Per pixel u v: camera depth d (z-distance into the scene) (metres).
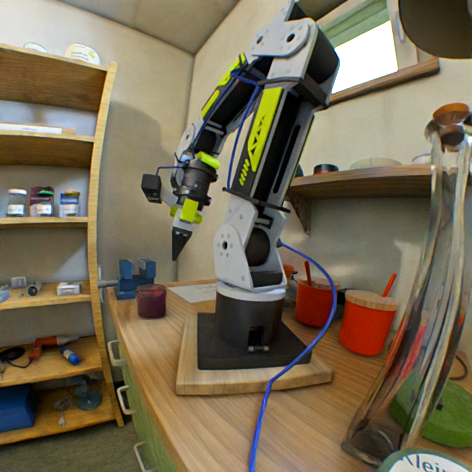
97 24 0.580
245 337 0.231
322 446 0.124
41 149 0.552
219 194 0.864
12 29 0.378
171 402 0.173
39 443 0.637
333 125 0.409
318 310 0.359
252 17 0.521
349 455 0.111
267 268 0.277
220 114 0.291
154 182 0.290
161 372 0.219
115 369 1.175
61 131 0.522
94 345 0.946
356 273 0.427
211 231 0.940
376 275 0.387
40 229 0.780
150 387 0.191
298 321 0.404
